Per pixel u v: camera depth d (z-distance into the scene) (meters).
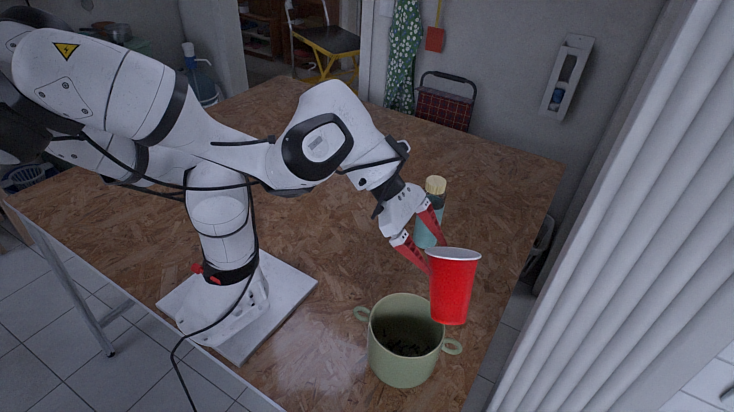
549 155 2.139
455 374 0.870
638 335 0.617
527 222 1.275
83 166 0.651
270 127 1.689
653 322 0.597
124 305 1.777
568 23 1.792
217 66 3.154
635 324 0.608
